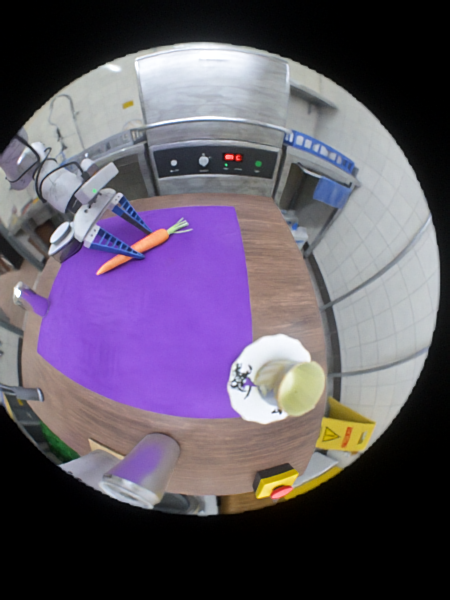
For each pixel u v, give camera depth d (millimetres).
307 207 1038
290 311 237
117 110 416
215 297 258
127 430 131
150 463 56
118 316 244
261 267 287
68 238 297
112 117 463
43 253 1124
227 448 118
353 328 556
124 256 279
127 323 237
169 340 222
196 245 321
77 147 581
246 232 340
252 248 313
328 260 862
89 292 271
